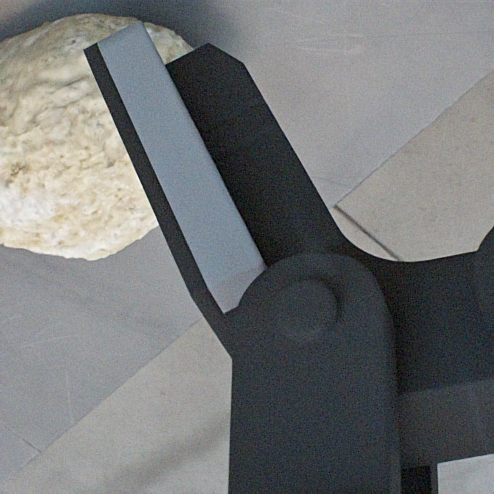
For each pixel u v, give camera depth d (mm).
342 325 94
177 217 106
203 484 1739
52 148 310
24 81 315
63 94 309
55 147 309
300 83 354
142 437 1710
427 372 95
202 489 1746
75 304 425
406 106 351
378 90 350
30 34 334
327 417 90
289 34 346
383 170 1366
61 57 314
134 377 1643
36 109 311
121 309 422
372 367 91
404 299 99
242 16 346
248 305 97
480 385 94
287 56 350
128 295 417
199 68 121
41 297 427
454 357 95
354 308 94
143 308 419
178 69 122
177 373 1621
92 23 323
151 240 401
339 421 89
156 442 1709
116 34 122
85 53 122
